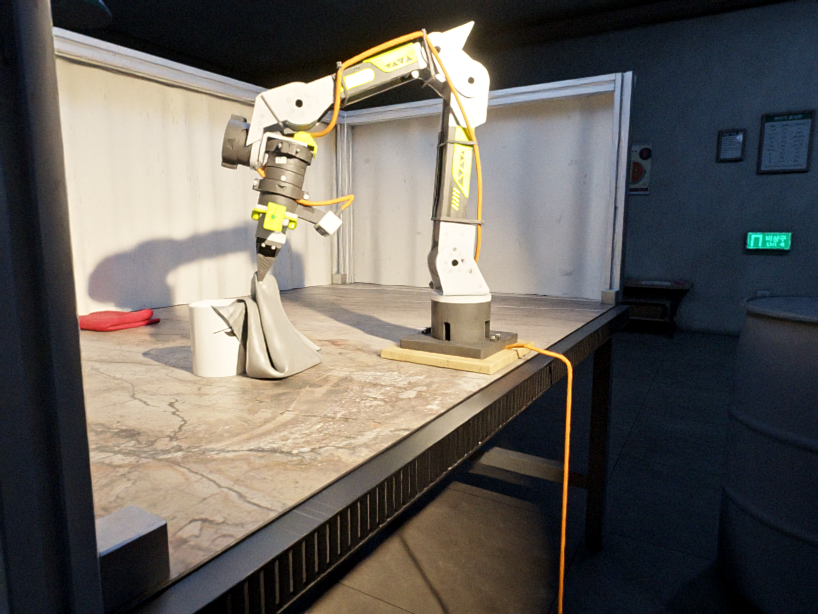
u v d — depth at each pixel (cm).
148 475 44.3
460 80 76.9
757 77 424.9
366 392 66.2
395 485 46.5
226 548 34.6
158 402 62.5
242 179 153.9
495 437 235.7
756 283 441.7
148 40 548.3
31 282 24.7
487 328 84.2
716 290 456.5
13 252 24.0
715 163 445.8
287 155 74.6
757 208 435.2
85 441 26.5
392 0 449.6
